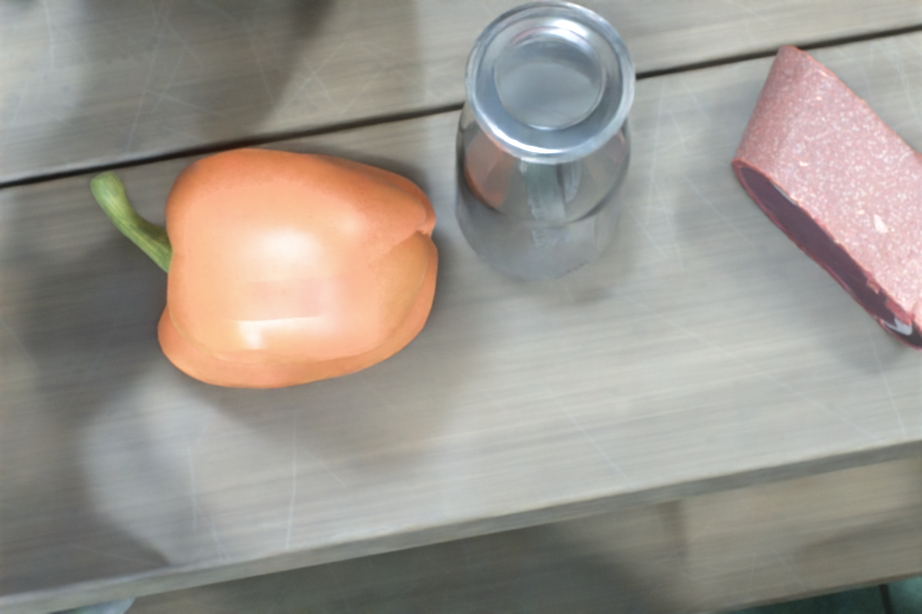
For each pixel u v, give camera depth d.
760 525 1.382
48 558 0.776
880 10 0.826
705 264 0.802
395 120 0.823
